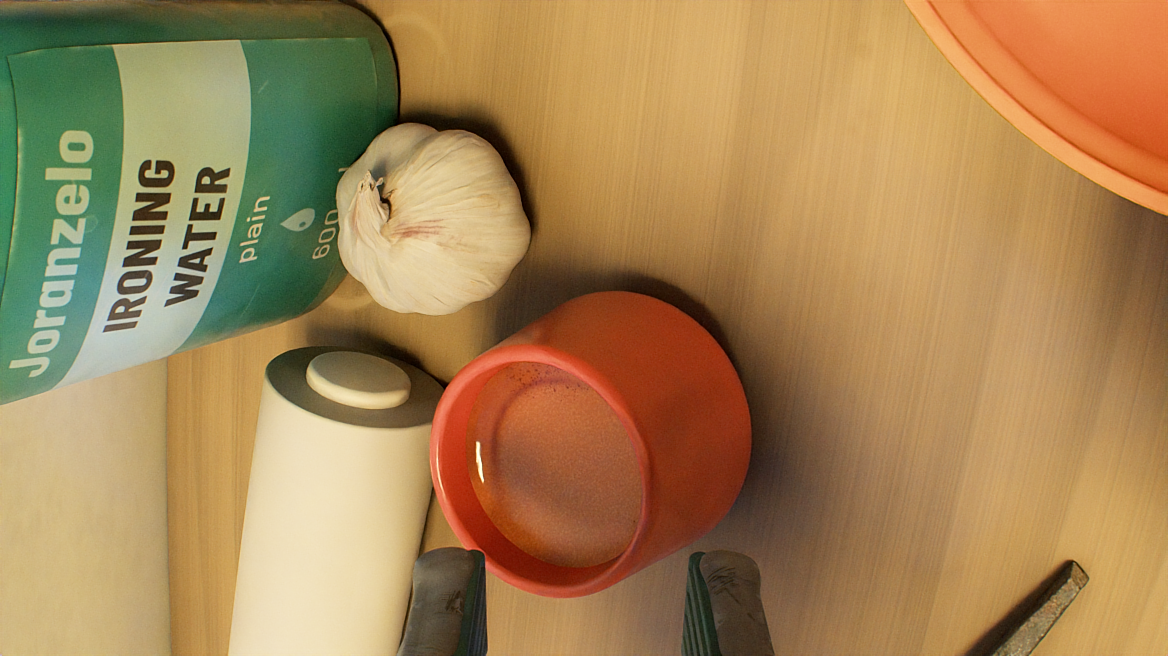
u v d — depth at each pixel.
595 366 0.266
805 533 0.313
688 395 0.278
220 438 0.410
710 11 0.301
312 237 0.334
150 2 0.281
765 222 0.304
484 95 0.337
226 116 0.286
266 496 0.333
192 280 0.299
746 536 0.321
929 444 0.293
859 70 0.286
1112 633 0.277
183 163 0.277
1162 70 0.202
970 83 0.187
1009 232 0.275
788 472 0.313
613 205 0.324
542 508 0.292
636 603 0.341
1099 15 0.208
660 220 0.318
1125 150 0.183
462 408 0.289
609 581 0.271
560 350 0.268
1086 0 0.209
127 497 0.413
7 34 0.235
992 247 0.278
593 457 0.283
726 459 0.287
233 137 0.289
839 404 0.303
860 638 0.310
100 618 0.411
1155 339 0.262
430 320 0.358
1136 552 0.271
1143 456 0.267
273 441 0.328
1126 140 0.186
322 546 0.330
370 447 0.321
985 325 0.281
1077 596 0.280
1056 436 0.277
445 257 0.306
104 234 0.263
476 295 0.317
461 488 0.293
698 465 0.276
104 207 0.259
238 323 0.334
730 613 0.217
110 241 0.265
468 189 0.306
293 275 0.337
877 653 0.309
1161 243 0.258
